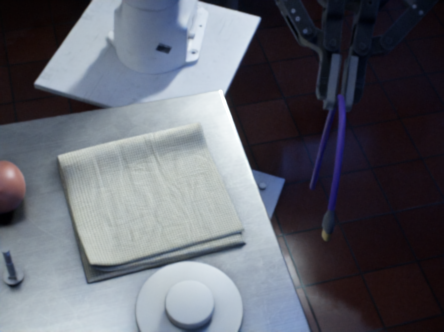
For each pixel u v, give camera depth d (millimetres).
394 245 2008
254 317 946
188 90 1443
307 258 1969
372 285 1929
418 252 1999
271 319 945
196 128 1103
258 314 949
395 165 2178
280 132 2232
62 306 941
